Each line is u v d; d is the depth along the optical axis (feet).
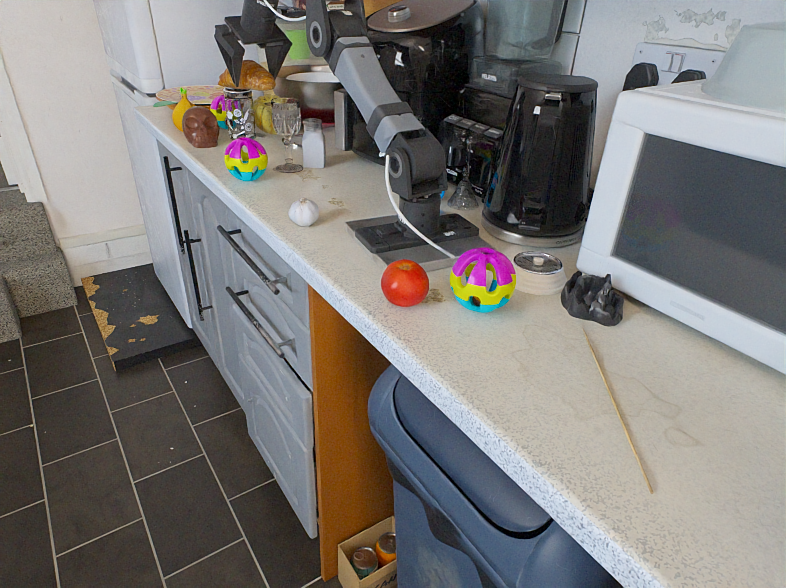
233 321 4.730
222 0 5.464
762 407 1.872
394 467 2.802
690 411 1.838
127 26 5.231
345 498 4.035
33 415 5.848
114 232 7.988
